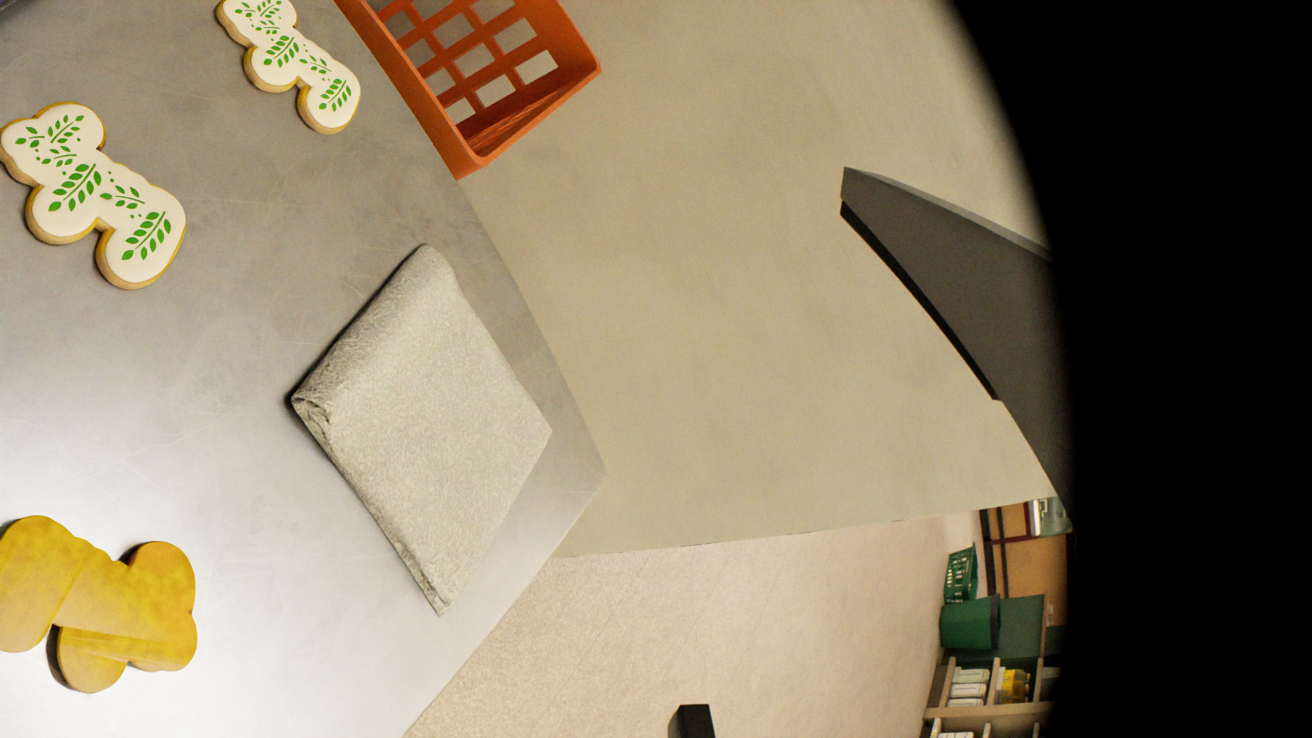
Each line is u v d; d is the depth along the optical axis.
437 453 0.514
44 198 0.432
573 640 1.819
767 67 0.706
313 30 0.531
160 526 0.445
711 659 2.078
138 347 0.452
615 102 0.915
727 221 0.874
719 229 0.890
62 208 0.435
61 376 0.435
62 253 0.443
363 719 0.480
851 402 0.829
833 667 2.518
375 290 0.518
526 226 1.150
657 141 0.897
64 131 0.441
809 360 0.863
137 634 0.424
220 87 0.494
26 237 0.436
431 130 0.673
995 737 2.716
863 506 0.872
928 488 0.760
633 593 1.931
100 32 0.468
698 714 0.106
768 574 2.278
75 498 0.431
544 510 0.556
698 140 0.846
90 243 0.449
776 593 2.298
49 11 0.458
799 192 0.761
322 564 0.480
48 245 0.440
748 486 1.043
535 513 0.552
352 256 0.514
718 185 0.857
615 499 1.281
